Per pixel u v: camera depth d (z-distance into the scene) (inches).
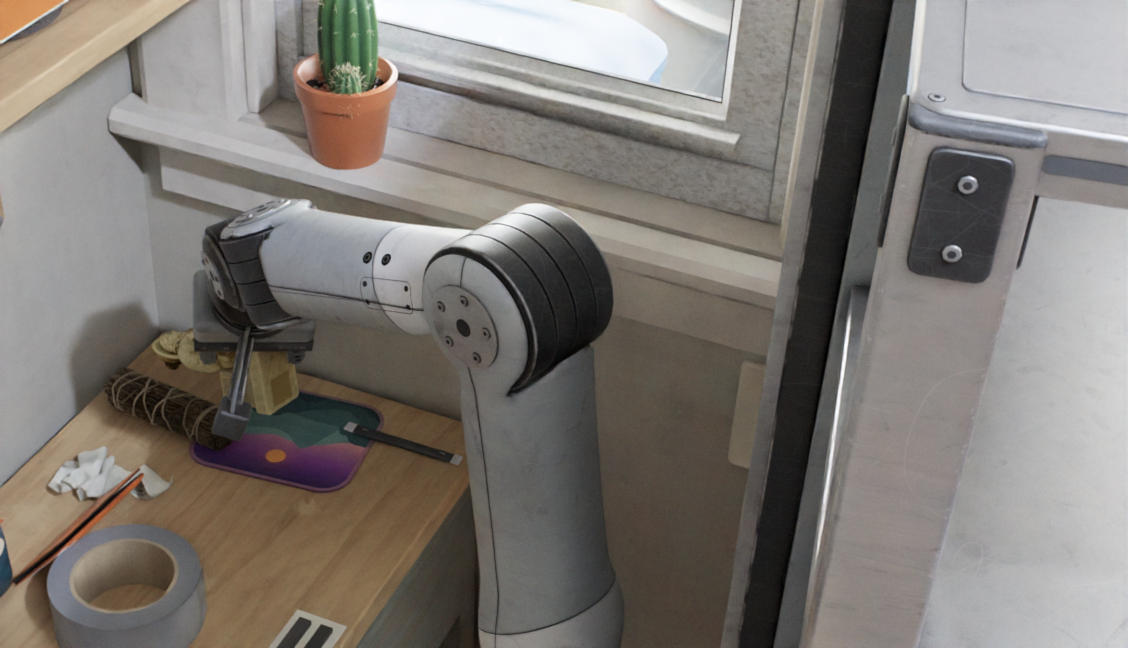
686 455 59.24
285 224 45.17
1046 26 20.87
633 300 55.58
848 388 29.64
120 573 53.30
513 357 38.92
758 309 53.89
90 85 57.10
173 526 55.96
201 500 57.05
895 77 29.69
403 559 55.42
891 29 29.20
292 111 58.98
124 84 59.02
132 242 62.31
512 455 40.93
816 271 33.53
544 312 38.67
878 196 31.11
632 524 62.02
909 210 19.71
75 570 51.44
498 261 38.52
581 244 39.77
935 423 21.38
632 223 54.75
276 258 44.74
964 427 21.33
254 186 59.10
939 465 21.75
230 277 48.31
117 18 42.47
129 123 58.23
